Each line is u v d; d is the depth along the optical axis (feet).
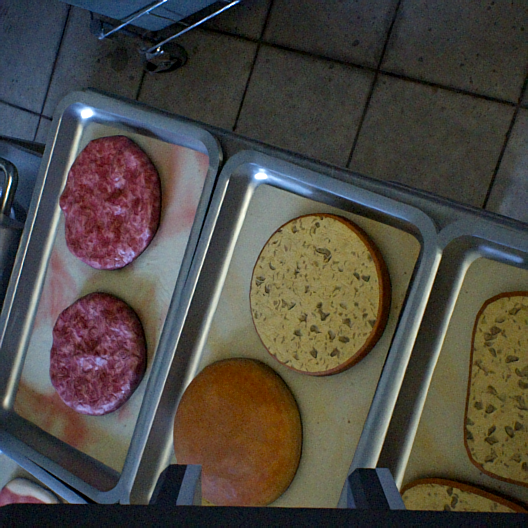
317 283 2.131
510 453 1.871
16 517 0.534
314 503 2.160
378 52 5.496
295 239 2.172
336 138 5.612
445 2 5.284
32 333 2.712
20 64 7.209
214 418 2.221
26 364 2.716
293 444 2.162
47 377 2.666
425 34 5.338
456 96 5.206
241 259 2.323
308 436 2.182
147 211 2.445
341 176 2.198
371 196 2.066
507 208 4.998
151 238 2.467
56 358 2.583
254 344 2.285
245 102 6.004
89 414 2.524
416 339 1.986
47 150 2.644
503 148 5.035
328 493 2.141
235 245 2.336
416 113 5.332
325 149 5.649
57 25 7.013
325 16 5.717
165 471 0.741
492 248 1.958
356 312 2.071
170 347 2.349
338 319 2.094
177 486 0.700
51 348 2.610
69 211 2.607
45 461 2.560
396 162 5.380
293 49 5.829
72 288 2.639
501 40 5.086
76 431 2.589
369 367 2.107
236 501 2.205
